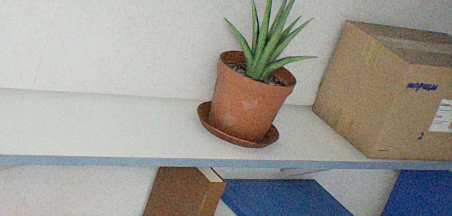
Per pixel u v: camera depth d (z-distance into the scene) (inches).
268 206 77.71
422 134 77.03
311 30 78.42
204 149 68.21
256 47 70.25
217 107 71.05
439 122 77.31
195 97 75.90
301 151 72.92
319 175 86.52
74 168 73.50
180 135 69.11
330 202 81.69
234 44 75.36
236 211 76.23
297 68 79.55
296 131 76.13
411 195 88.36
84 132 65.03
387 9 81.34
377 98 75.11
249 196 78.29
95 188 75.31
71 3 66.98
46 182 72.87
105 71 70.89
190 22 72.48
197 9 72.25
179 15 71.74
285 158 70.92
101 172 74.88
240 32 75.11
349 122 77.37
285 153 71.72
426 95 75.23
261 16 75.38
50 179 72.92
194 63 74.37
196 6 72.09
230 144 70.26
